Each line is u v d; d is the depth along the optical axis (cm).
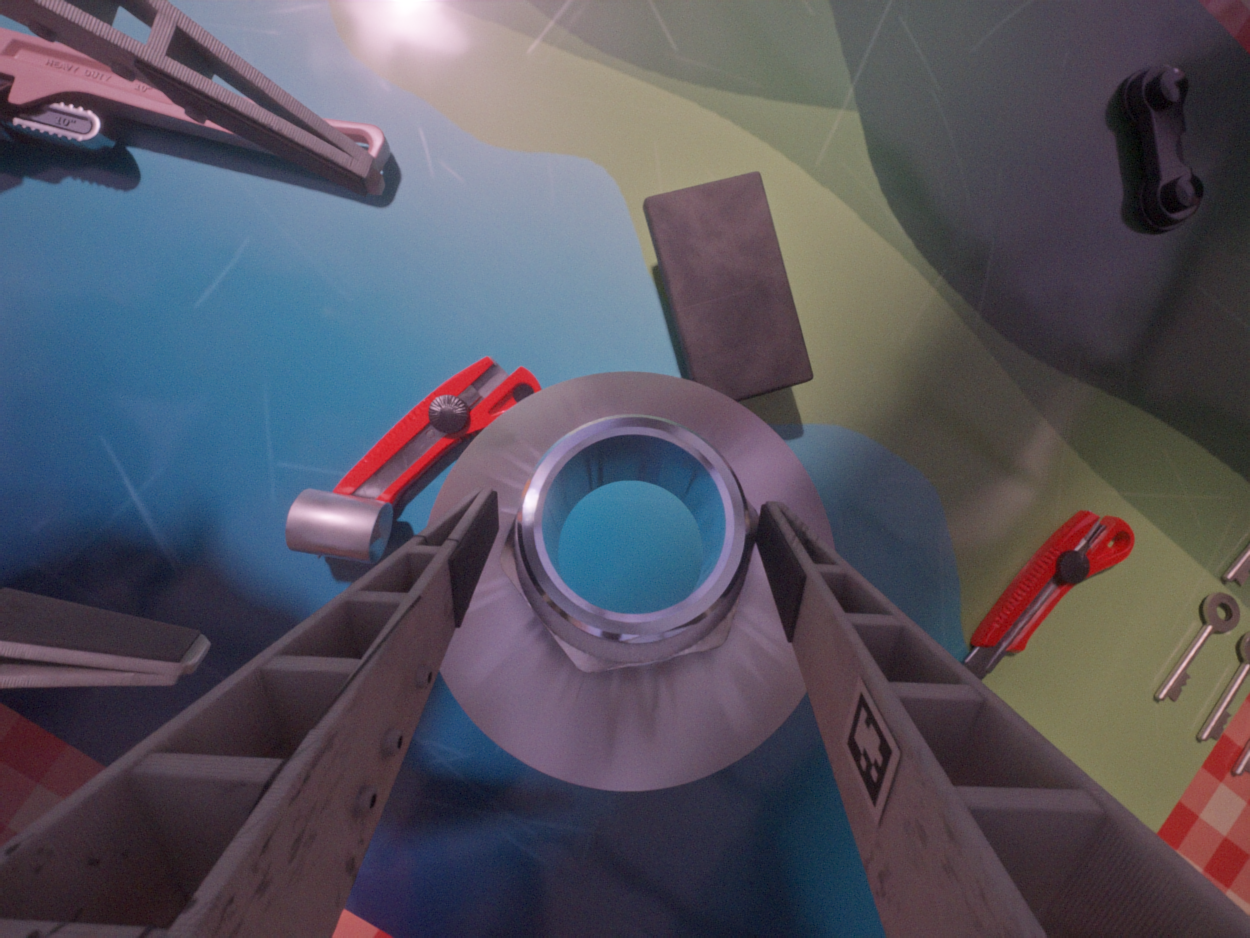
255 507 30.8
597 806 33.7
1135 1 36.1
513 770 33.0
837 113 33.9
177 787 5.1
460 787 32.7
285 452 30.9
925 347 35.1
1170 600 37.9
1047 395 36.3
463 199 31.5
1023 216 35.6
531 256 32.1
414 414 30.7
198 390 30.2
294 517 27.2
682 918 34.5
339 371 31.1
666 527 33.6
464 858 32.8
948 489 35.6
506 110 31.6
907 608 35.6
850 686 7.4
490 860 33.0
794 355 30.0
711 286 29.3
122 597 30.1
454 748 32.5
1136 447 37.2
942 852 5.2
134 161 29.5
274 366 30.7
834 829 35.5
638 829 34.0
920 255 34.9
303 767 5.2
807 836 35.3
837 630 8.0
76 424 29.6
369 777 6.6
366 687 6.4
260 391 30.6
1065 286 36.1
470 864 32.9
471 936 33.0
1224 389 37.8
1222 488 38.1
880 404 34.9
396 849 32.3
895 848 6.0
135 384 29.9
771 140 33.5
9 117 26.8
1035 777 6.0
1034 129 35.5
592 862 33.7
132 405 29.9
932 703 6.7
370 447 31.4
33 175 28.9
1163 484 37.5
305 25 30.2
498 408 31.6
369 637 8.2
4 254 28.9
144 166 29.5
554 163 32.1
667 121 32.7
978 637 35.6
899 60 34.3
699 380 29.4
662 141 32.7
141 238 29.6
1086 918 5.5
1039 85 35.4
